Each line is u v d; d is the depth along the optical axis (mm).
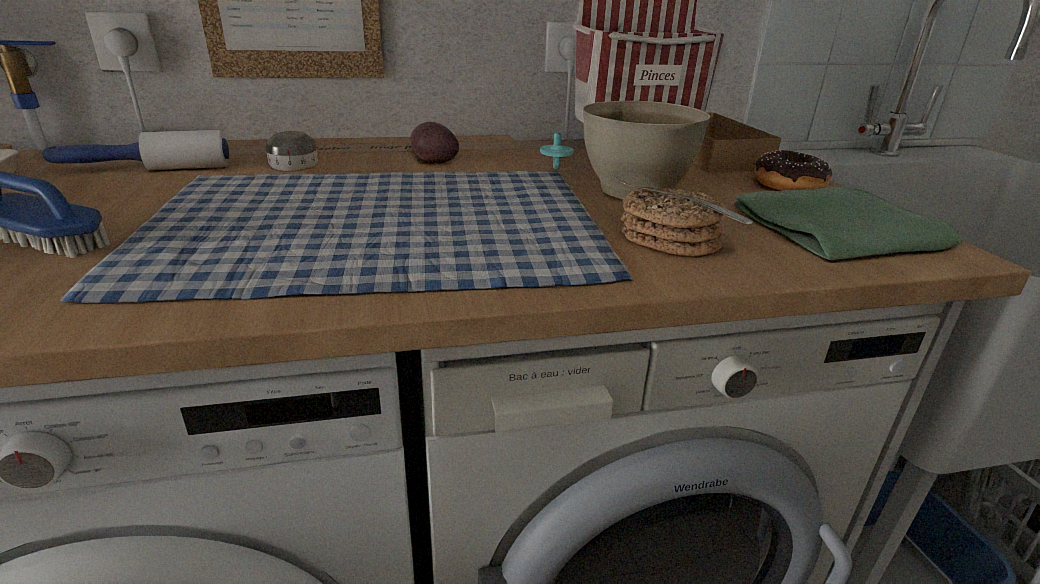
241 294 510
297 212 684
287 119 987
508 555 694
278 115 982
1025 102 1290
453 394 574
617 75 821
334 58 951
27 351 430
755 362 641
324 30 928
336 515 622
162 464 541
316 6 910
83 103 914
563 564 676
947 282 595
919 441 870
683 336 605
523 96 1053
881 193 1170
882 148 1190
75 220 558
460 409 585
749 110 1150
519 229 661
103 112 926
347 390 546
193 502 574
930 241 639
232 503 585
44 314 475
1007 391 793
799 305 567
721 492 678
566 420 587
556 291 539
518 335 514
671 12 887
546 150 866
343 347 482
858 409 723
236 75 933
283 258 572
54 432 503
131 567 549
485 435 613
